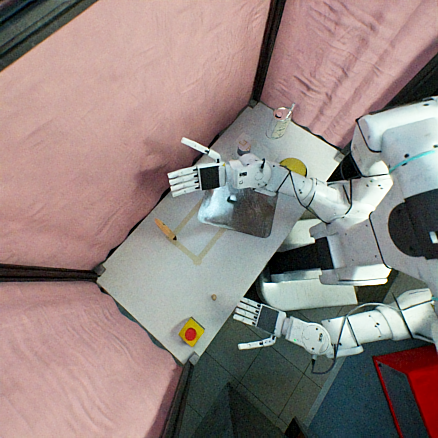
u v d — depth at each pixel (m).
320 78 0.844
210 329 0.826
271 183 0.686
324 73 0.821
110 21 0.373
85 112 0.440
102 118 0.482
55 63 0.349
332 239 0.744
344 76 0.786
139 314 0.843
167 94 0.593
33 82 0.337
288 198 0.971
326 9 0.676
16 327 0.422
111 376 0.502
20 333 0.421
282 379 1.430
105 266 0.895
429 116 0.421
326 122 0.982
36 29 0.279
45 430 0.311
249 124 1.083
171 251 0.910
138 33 0.426
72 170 0.496
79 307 0.637
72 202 0.564
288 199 0.970
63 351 0.463
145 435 0.427
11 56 0.272
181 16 0.482
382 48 0.666
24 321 0.447
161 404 0.539
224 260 0.898
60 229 0.587
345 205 0.660
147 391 0.531
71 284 0.726
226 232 0.931
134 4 0.386
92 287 0.830
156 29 0.448
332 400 1.395
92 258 0.820
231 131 1.072
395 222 0.420
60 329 0.518
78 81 0.394
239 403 1.148
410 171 0.391
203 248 0.913
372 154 0.469
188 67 0.601
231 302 0.852
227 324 1.525
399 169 0.409
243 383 1.426
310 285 1.233
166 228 0.774
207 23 0.563
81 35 0.354
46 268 0.613
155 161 0.763
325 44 0.748
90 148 0.497
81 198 0.584
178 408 0.510
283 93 1.003
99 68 0.410
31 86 0.338
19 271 0.510
